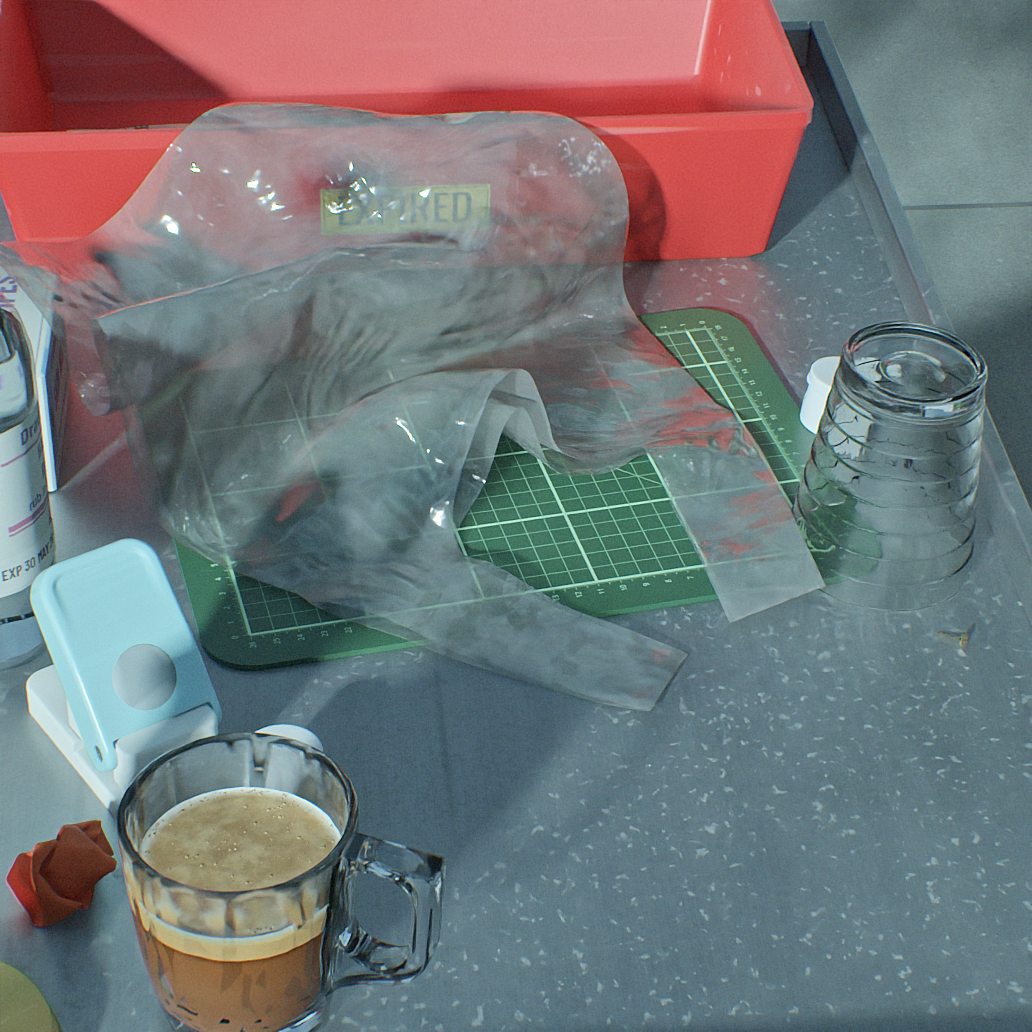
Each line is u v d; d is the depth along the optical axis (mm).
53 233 1259
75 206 1249
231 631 1061
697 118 1250
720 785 996
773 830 977
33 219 1252
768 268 1311
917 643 1069
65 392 1188
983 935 936
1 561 1006
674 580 1095
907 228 1296
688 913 940
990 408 2763
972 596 1096
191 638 980
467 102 1442
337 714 1025
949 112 3310
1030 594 1077
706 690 1042
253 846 866
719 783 997
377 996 904
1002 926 939
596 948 925
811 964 922
